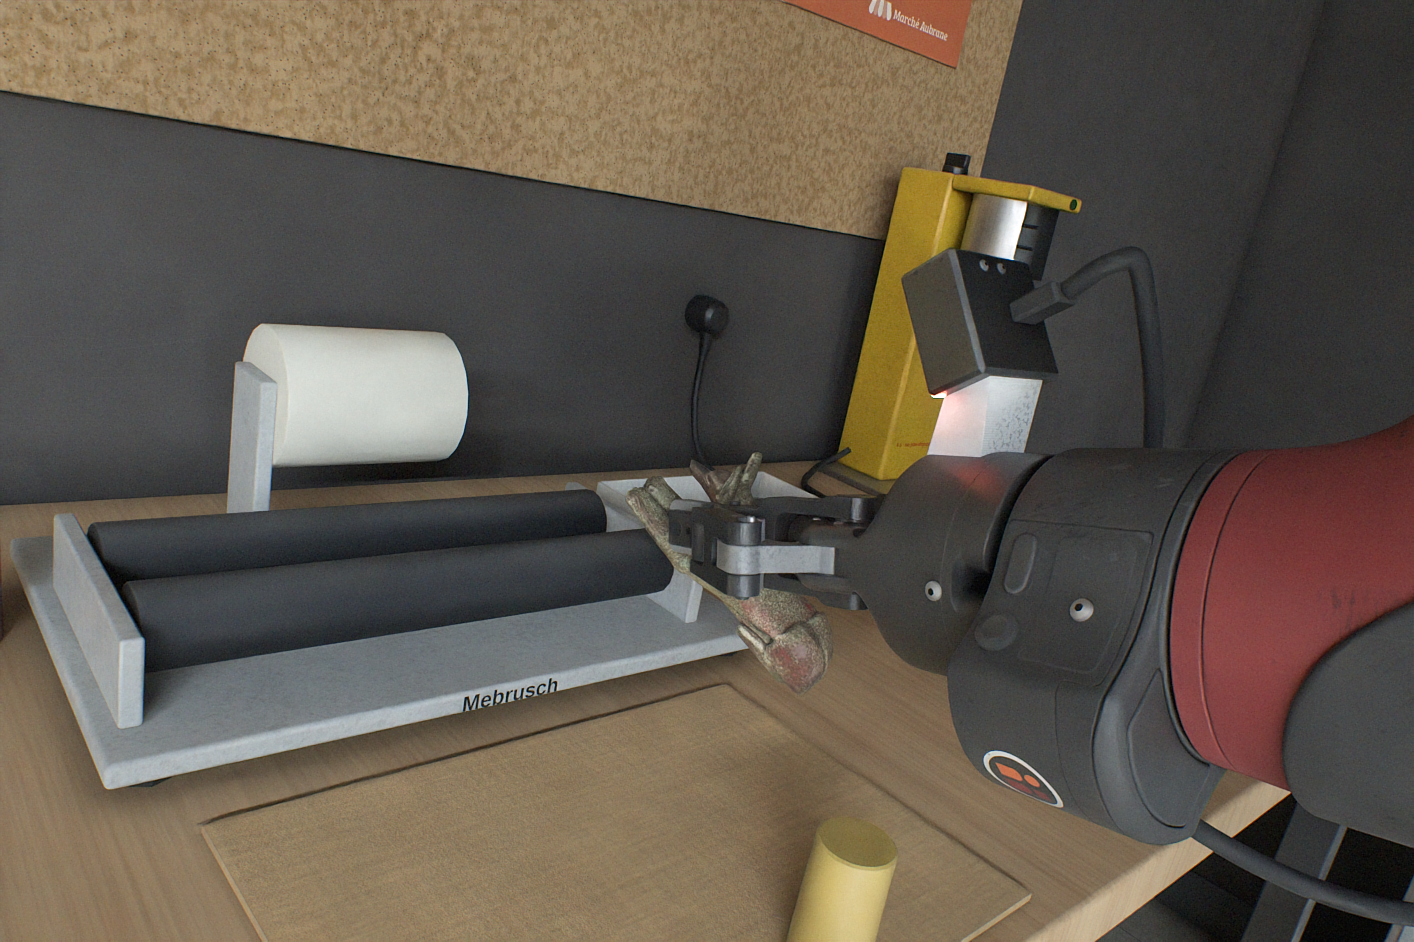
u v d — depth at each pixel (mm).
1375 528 210
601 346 951
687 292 998
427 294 819
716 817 473
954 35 1115
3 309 632
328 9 692
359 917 370
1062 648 249
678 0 873
